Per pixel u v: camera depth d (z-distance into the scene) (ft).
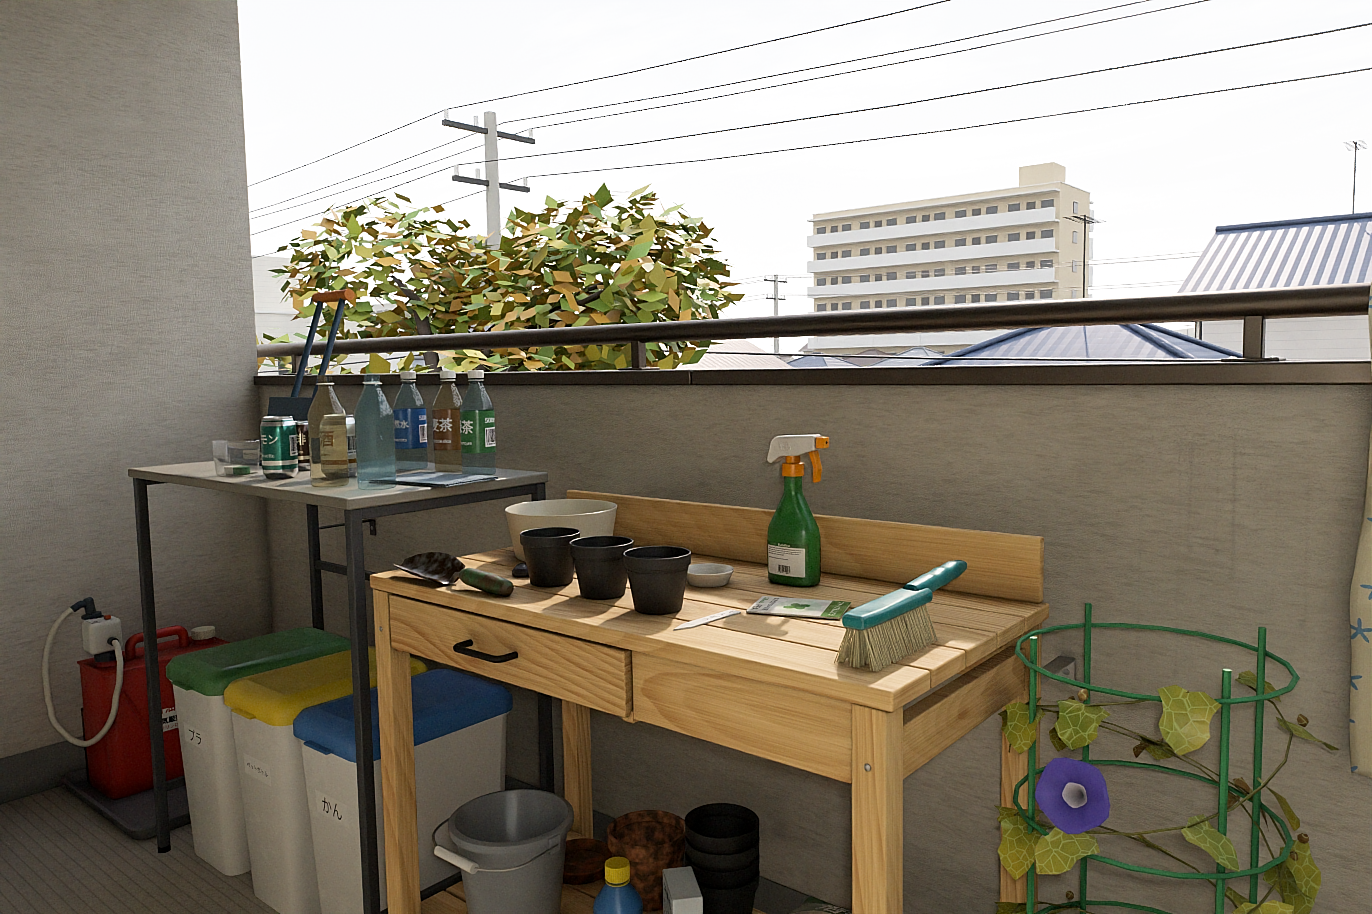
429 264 33.595
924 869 5.591
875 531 4.949
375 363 24.207
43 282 8.674
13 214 8.479
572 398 7.172
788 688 3.623
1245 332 4.530
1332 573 4.202
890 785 3.370
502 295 31.041
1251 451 4.364
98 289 9.017
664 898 5.006
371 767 5.644
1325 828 4.292
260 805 6.746
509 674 4.627
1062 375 4.825
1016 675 4.321
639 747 7.003
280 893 6.712
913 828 5.617
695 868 5.137
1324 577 4.222
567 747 6.459
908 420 5.438
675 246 26.490
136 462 9.332
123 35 9.092
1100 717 3.364
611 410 6.923
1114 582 4.790
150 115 9.301
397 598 5.190
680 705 3.979
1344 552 4.168
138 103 9.215
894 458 5.512
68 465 8.887
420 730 6.056
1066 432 4.884
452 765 6.307
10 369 8.509
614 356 26.753
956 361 65.675
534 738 7.756
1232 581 4.454
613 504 5.878
